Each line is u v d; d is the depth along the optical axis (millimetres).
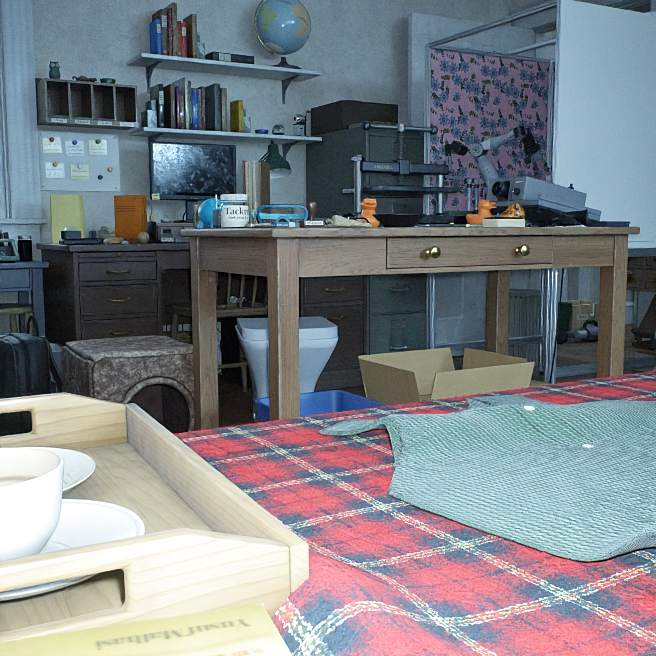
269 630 308
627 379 1148
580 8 3252
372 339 4295
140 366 2528
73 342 2730
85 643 299
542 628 432
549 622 438
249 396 3979
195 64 4165
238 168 4539
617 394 1045
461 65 4088
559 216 2554
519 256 2413
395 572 498
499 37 5065
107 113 4078
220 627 311
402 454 726
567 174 3310
